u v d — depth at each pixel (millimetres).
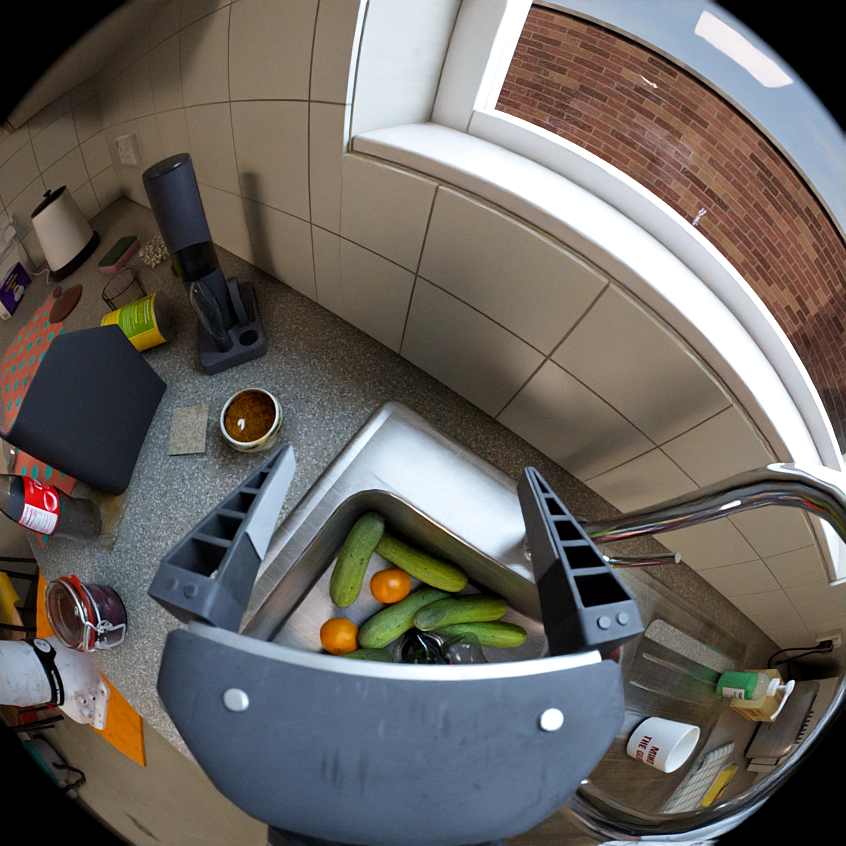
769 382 182
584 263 193
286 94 169
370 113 192
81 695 145
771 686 138
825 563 137
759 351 203
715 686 264
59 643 176
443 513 340
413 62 163
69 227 305
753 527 222
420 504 340
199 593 66
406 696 52
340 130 192
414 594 418
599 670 56
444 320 321
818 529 141
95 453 214
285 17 85
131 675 178
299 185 266
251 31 97
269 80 156
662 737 183
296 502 318
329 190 256
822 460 184
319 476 334
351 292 370
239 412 320
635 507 352
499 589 416
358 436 357
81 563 215
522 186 193
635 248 193
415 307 330
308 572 365
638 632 66
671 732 180
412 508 340
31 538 188
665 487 292
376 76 156
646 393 233
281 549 293
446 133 234
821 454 183
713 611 330
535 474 131
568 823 148
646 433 262
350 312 404
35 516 134
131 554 246
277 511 115
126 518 261
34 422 125
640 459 291
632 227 217
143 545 256
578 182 235
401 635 417
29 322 307
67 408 167
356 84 153
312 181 255
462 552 364
